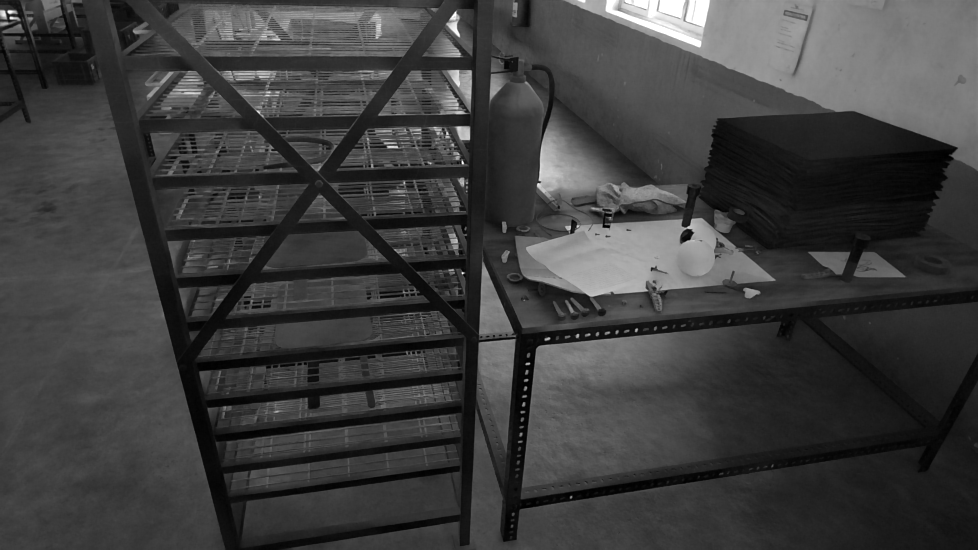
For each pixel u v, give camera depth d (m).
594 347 2.667
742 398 2.423
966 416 2.251
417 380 1.488
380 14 1.590
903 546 1.870
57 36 7.175
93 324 2.649
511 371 2.502
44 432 2.109
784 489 2.039
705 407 2.368
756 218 1.897
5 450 2.034
